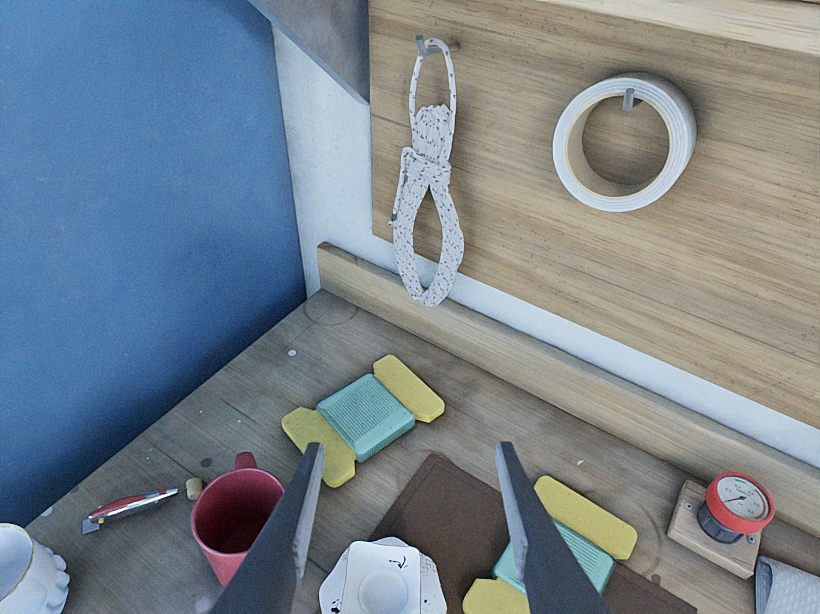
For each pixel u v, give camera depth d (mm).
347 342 750
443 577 527
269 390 685
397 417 633
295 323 773
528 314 647
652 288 515
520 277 598
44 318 530
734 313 483
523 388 698
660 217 471
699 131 416
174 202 602
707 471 603
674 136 388
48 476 611
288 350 735
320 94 634
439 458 622
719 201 437
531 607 124
